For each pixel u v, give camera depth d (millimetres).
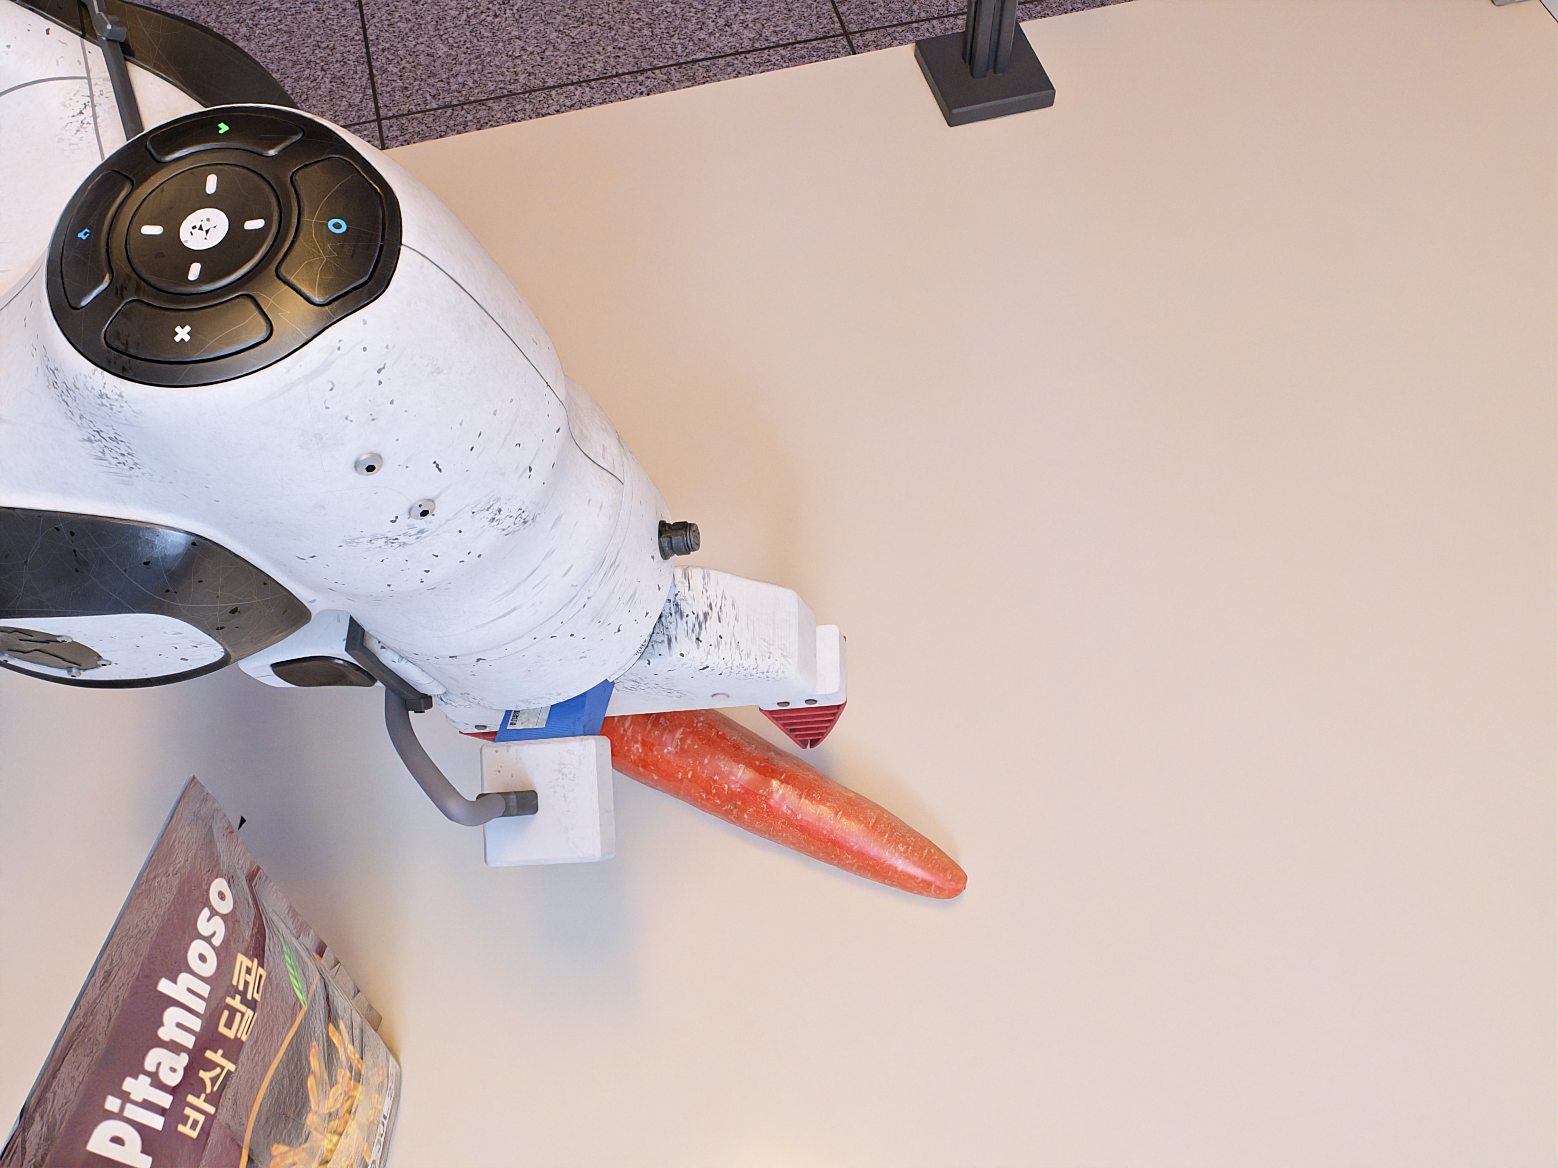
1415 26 854
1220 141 807
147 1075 391
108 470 324
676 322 745
